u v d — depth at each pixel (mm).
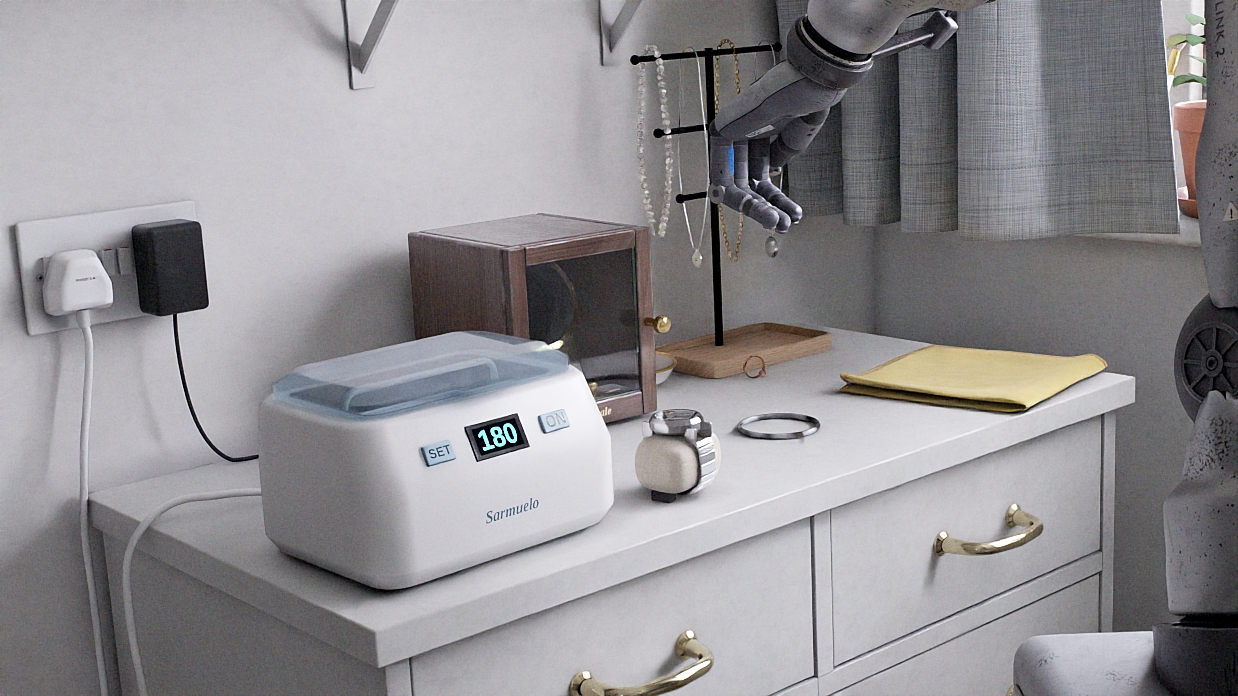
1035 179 1510
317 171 1412
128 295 1309
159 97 1310
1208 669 902
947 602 1377
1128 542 1708
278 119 1381
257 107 1367
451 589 1050
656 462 1193
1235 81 945
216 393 1377
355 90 1426
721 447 1336
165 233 1282
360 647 1003
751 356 1553
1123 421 1687
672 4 1649
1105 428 1496
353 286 1450
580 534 1142
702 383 1549
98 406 1311
